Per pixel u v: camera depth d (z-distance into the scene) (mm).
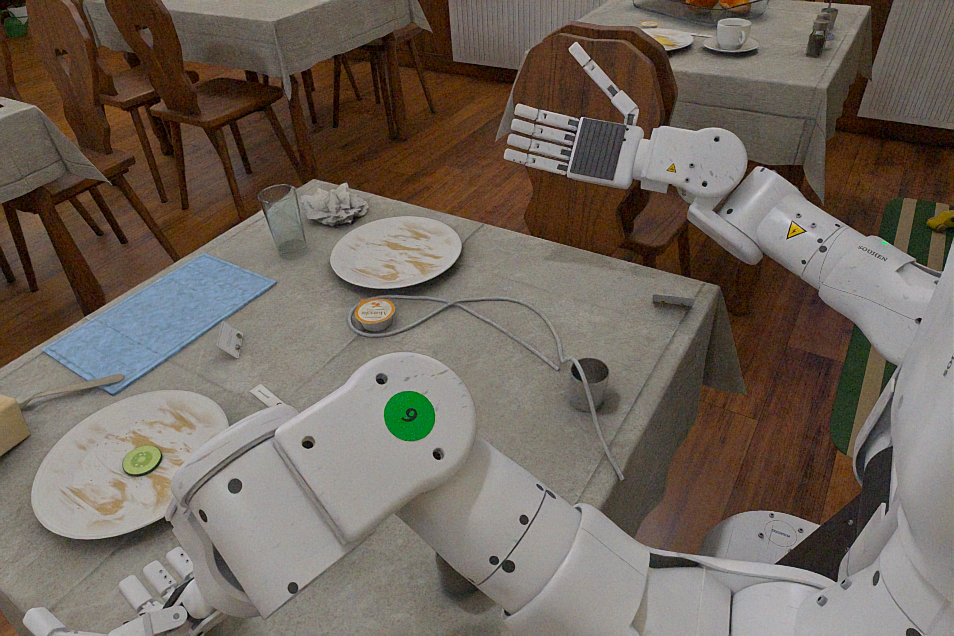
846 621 332
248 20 2387
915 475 262
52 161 1826
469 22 3665
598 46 1230
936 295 312
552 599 361
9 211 2193
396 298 958
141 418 779
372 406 361
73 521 662
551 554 372
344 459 344
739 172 747
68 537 666
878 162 2792
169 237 2654
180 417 777
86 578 628
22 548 659
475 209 2681
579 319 893
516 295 945
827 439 1640
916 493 263
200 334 913
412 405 368
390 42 2971
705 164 757
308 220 1159
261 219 1172
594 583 364
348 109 3678
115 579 625
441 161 3063
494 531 371
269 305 963
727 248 820
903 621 301
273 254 1075
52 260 2568
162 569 525
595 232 1419
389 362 375
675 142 767
